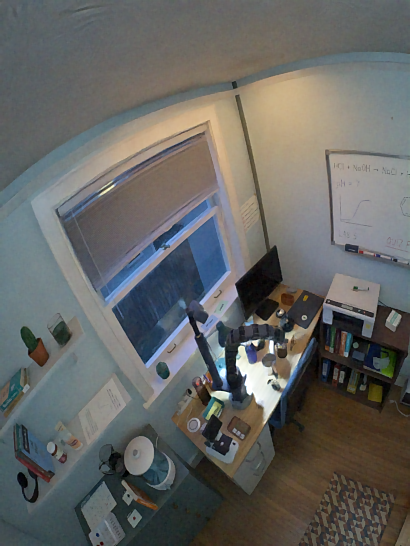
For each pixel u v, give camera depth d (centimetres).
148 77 58.8
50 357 73.3
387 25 30.8
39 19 9.6
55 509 79.6
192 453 176.0
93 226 95.6
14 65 12.8
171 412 149.4
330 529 105.0
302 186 150.0
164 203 123.4
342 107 100.8
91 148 82.7
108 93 53.0
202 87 121.7
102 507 90.6
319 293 188.4
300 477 147.0
